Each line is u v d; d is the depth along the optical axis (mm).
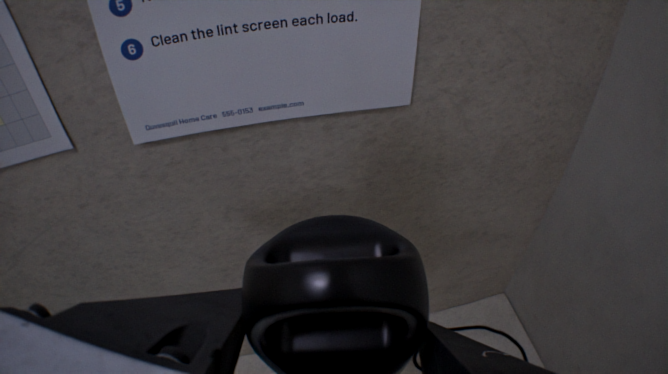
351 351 89
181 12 214
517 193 423
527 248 520
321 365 89
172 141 277
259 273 77
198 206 327
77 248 324
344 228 103
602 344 382
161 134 267
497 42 281
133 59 225
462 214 424
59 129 240
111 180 285
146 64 230
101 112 245
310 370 89
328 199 358
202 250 366
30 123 230
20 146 238
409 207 393
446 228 435
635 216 320
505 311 574
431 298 548
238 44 238
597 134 355
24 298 353
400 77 283
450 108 317
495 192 411
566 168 414
